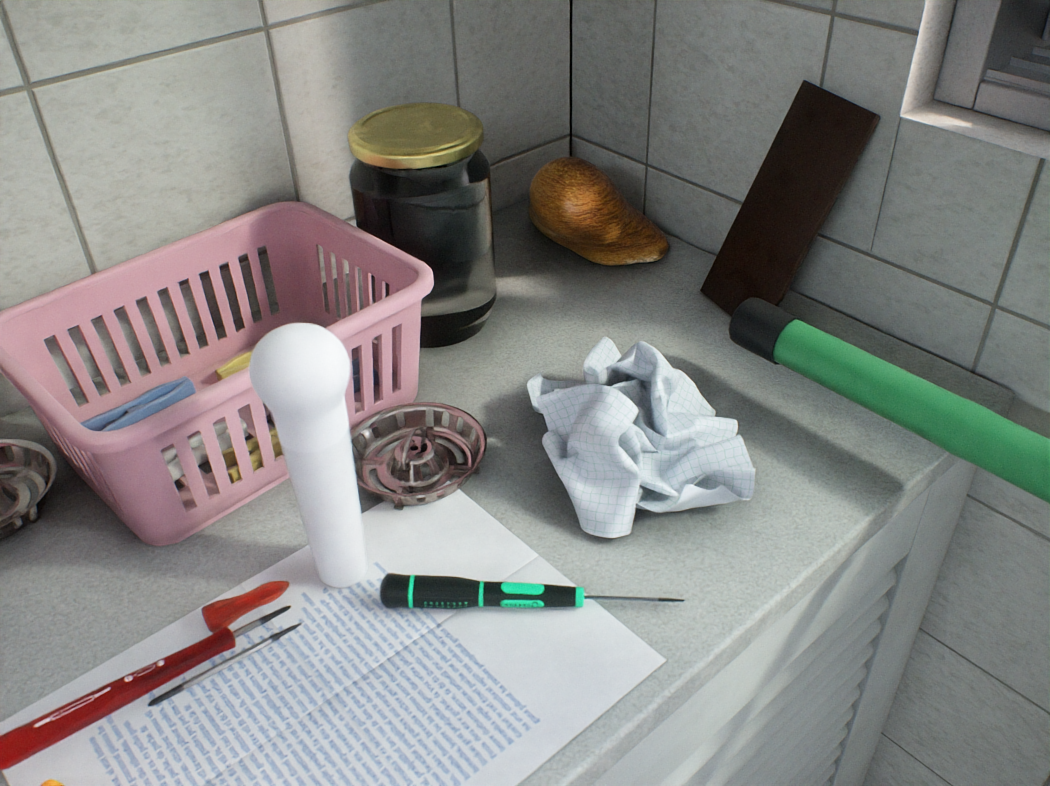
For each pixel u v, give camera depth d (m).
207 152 0.615
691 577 0.479
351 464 0.438
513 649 0.445
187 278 0.646
